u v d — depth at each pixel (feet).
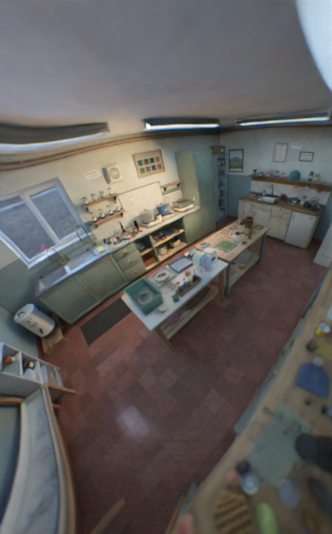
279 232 11.652
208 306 8.429
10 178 4.781
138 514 3.303
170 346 6.379
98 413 5.244
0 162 4.483
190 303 7.554
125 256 8.929
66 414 5.183
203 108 4.580
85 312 8.497
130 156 7.873
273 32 1.731
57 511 2.492
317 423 2.496
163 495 3.553
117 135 6.625
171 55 1.789
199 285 5.813
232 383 5.724
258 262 10.306
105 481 3.786
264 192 11.890
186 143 9.860
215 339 7.072
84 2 1.326
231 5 1.436
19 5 1.378
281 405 2.821
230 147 11.448
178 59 1.869
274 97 3.693
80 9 1.357
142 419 5.095
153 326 4.759
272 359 6.166
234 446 2.457
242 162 11.652
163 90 2.705
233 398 5.362
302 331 3.864
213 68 2.156
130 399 5.593
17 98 2.213
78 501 3.492
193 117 5.893
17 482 2.829
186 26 1.508
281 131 8.487
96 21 1.415
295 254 10.911
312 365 3.200
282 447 2.338
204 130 10.217
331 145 7.278
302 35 1.856
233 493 1.892
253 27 1.634
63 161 5.769
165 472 3.967
